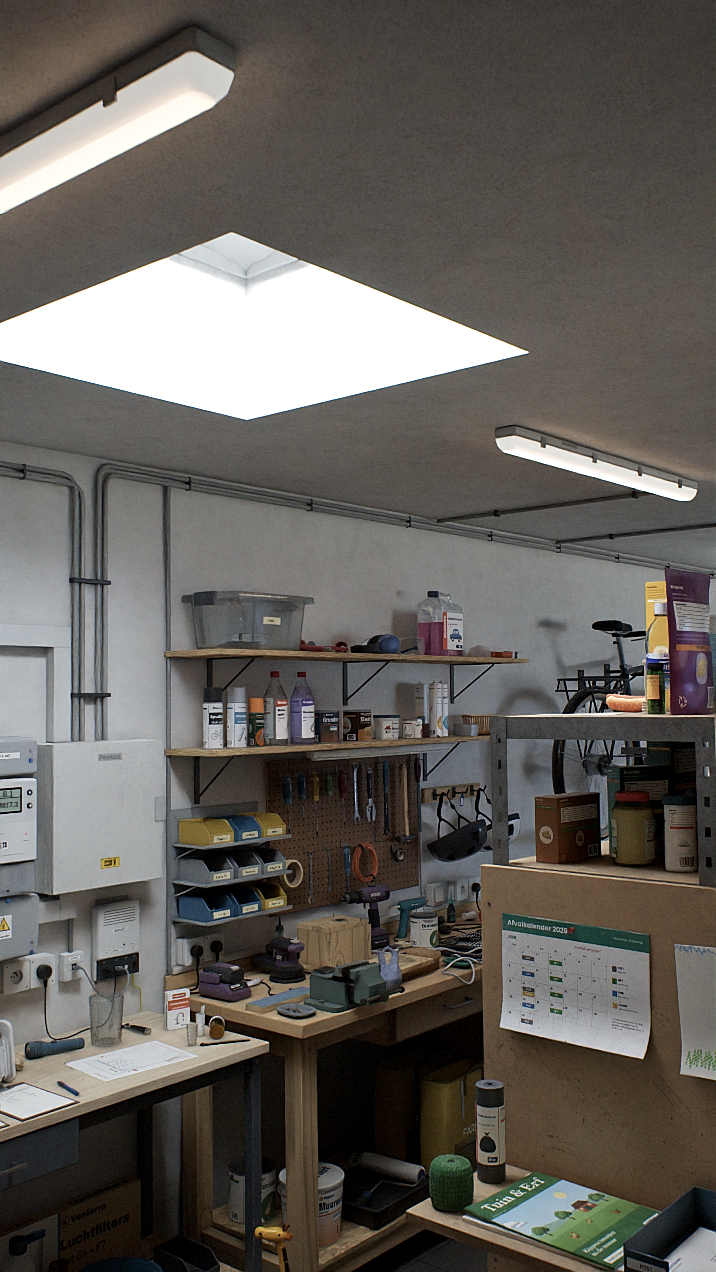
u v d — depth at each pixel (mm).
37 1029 3378
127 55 1370
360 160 1644
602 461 3626
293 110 1502
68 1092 2901
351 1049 4409
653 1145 1944
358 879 4395
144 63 1355
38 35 1326
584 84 1446
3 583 3360
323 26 1315
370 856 4508
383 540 4697
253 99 1473
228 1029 3616
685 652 2130
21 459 3425
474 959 4042
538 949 2101
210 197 1759
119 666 3662
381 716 4383
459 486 4200
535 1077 2097
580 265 2055
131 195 1749
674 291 2193
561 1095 2061
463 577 5110
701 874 1938
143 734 3723
